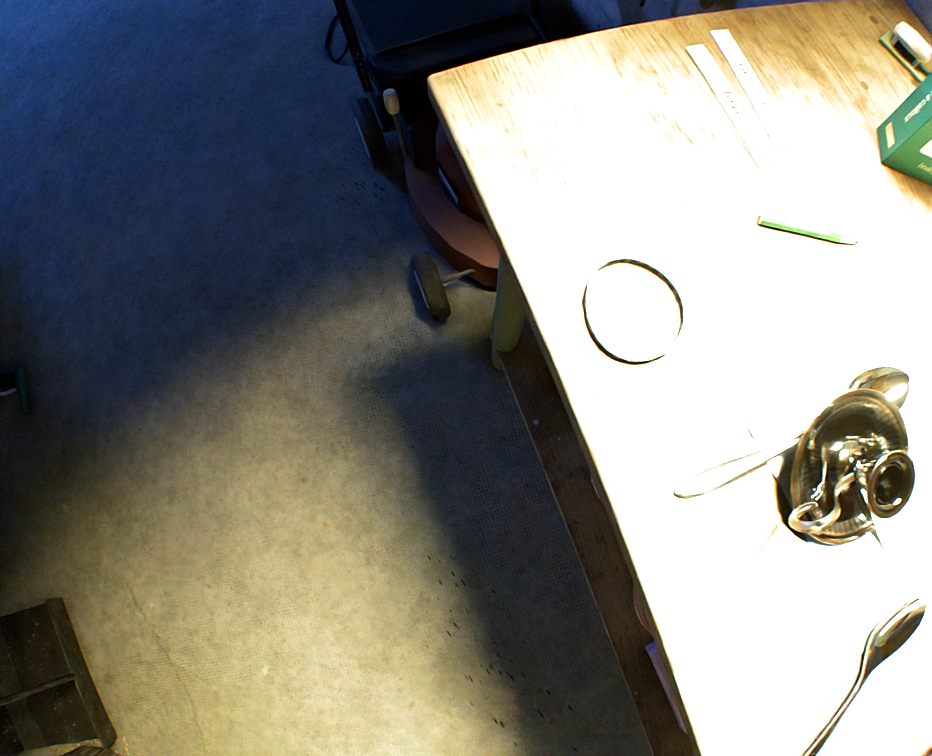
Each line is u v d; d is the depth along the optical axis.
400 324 1.275
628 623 0.995
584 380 0.389
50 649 1.128
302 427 1.241
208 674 1.152
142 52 1.427
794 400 0.383
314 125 1.362
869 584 0.360
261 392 1.254
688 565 0.368
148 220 1.329
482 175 0.414
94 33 1.454
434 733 1.131
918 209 0.410
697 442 0.381
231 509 1.214
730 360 0.388
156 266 1.308
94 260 1.315
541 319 0.396
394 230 1.311
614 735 1.123
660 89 0.426
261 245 1.310
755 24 0.441
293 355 1.267
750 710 0.349
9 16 1.505
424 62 1.125
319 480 1.223
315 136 1.356
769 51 0.435
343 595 1.183
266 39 1.416
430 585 1.185
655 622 0.365
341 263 1.299
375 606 1.179
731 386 0.385
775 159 0.416
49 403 1.256
